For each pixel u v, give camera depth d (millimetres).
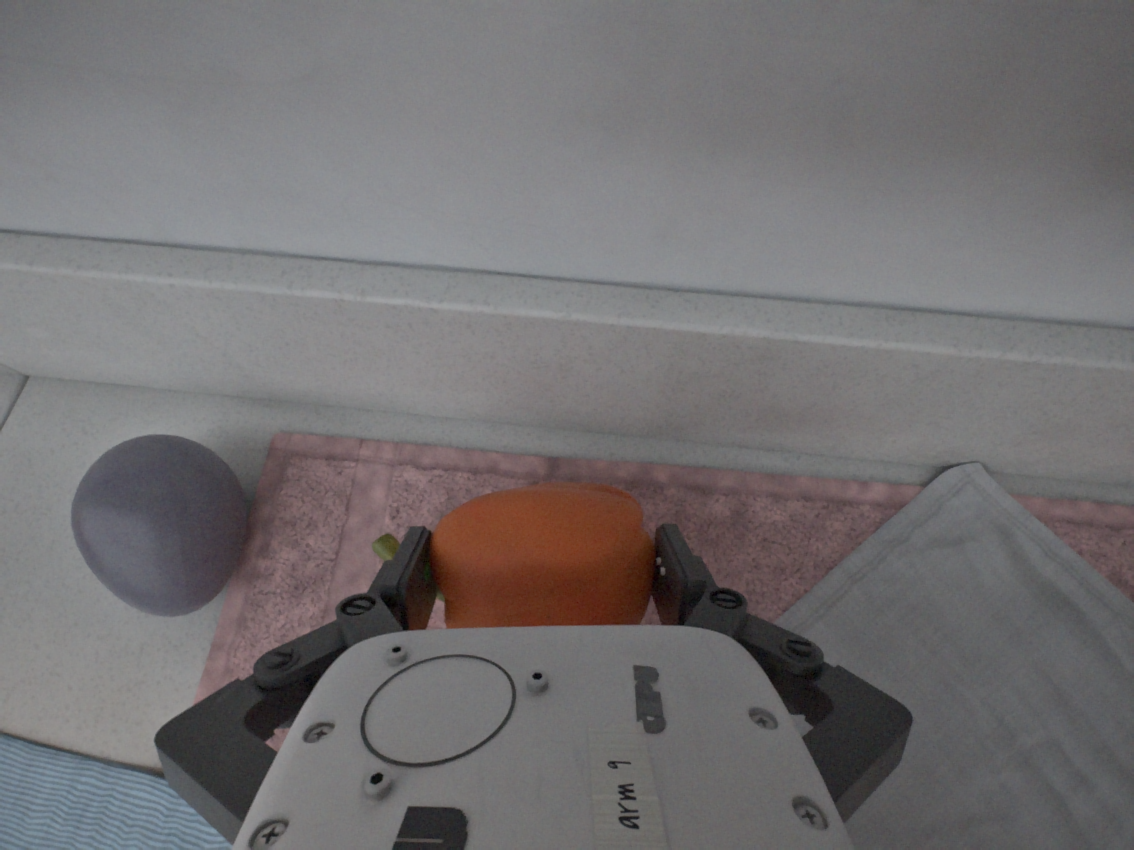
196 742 108
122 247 183
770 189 137
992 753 209
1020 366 168
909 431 222
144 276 179
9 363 265
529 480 253
